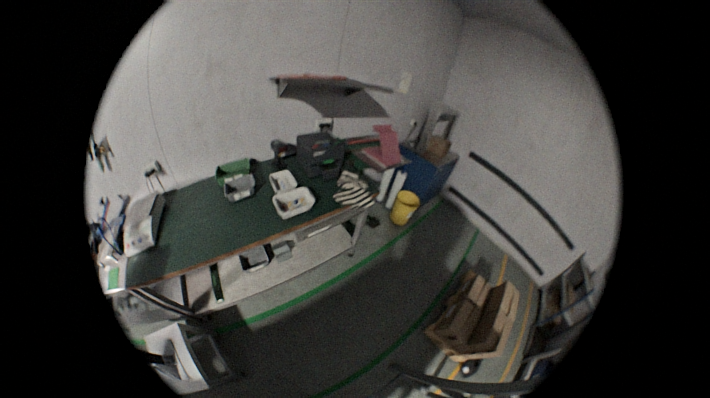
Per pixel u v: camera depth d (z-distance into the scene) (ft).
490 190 5.291
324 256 3.563
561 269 2.057
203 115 1.653
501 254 4.878
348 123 3.814
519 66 2.272
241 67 1.605
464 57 3.963
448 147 5.321
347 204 2.385
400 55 3.160
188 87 1.165
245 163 2.607
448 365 1.844
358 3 1.650
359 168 4.563
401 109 4.634
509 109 3.526
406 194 5.654
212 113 1.755
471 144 5.480
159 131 1.115
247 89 1.933
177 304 1.159
